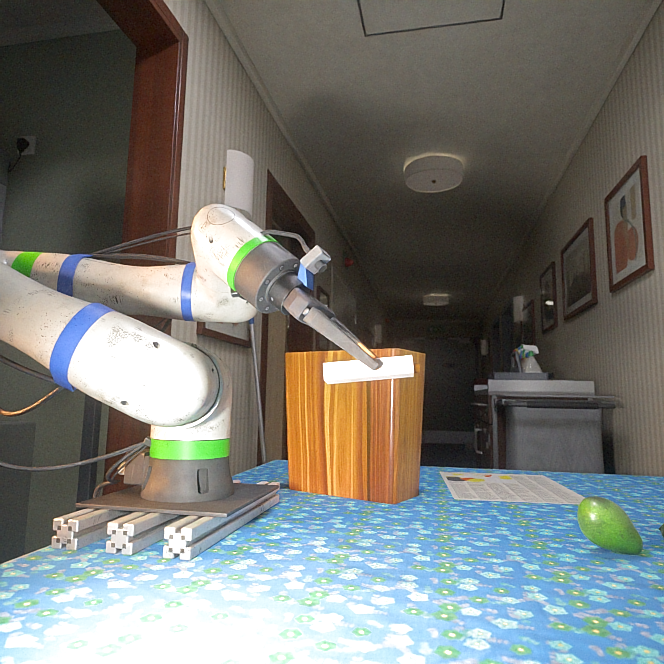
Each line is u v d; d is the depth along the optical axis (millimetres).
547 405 2293
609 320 2685
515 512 991
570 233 3443
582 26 2242
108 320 697
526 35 2304
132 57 2202
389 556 704
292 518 912
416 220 4732
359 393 1109
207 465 842
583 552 738
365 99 2821
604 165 2737
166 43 1850
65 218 2157
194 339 1951
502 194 4097
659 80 2058
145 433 1655
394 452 1057
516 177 3778
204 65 2063
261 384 2667
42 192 2200
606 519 712
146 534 733
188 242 1913
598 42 2340
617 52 2405
